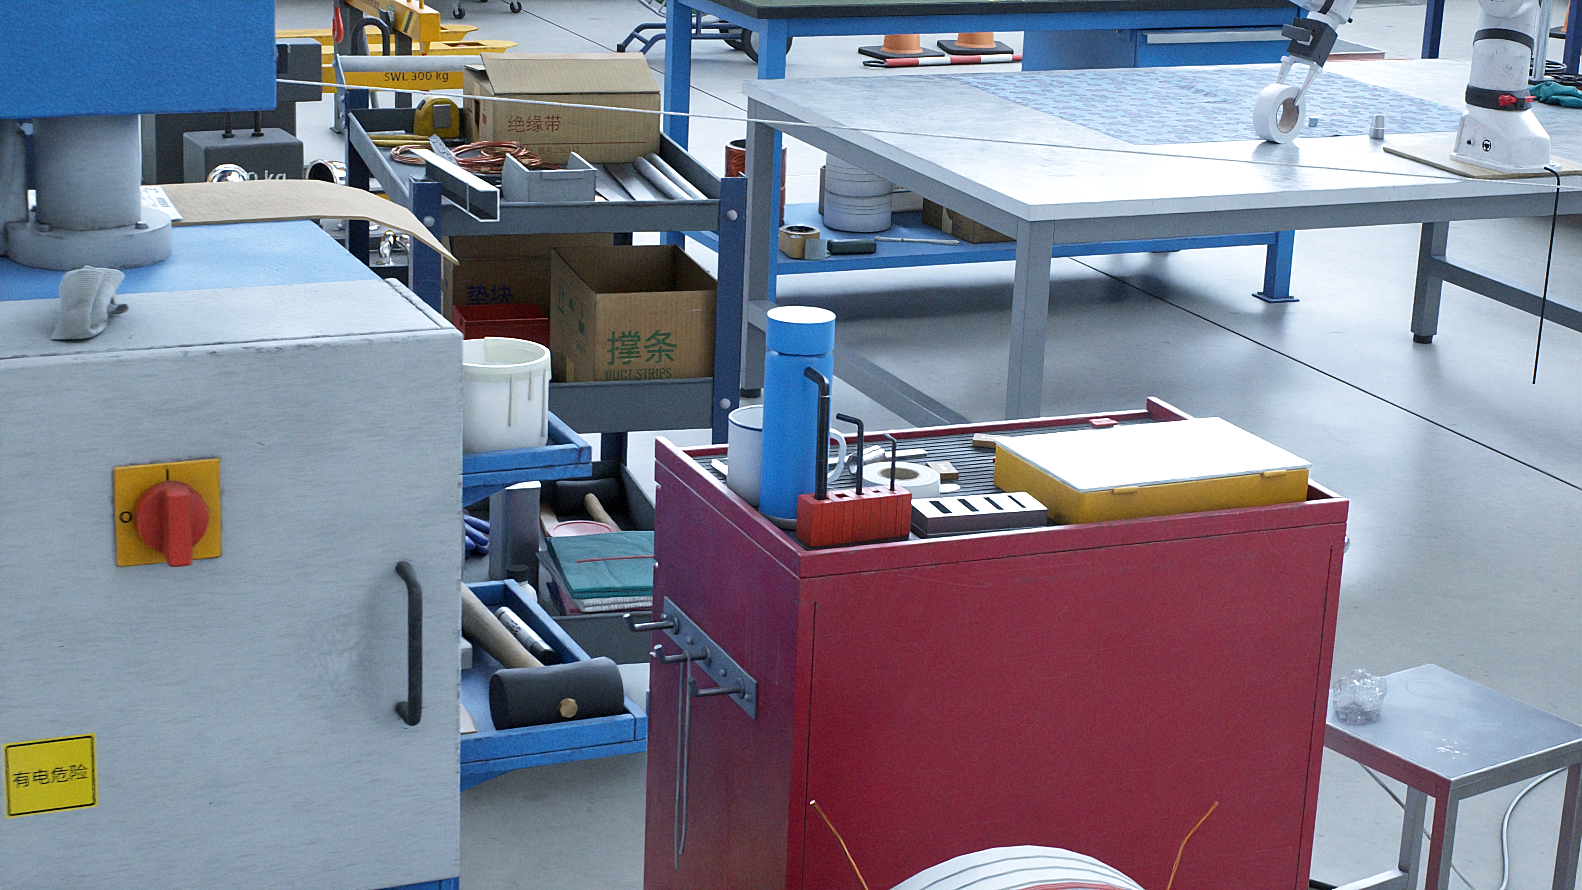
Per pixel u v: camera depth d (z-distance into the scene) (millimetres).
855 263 6680
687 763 2880
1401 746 3253
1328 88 6172
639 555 4243
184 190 2651
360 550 2179
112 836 2162
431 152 4158
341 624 2190
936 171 5142
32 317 2152
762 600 2718
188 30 2277
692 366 4031
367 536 2178
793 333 2692
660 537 2977
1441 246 6775
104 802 2151
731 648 2807
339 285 2291
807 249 6626
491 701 2385
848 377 5600
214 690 2162
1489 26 5339
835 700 2682
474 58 4627
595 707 2375
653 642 3030
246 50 2301
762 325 5987
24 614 2082
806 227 6745
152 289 2293
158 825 2175
